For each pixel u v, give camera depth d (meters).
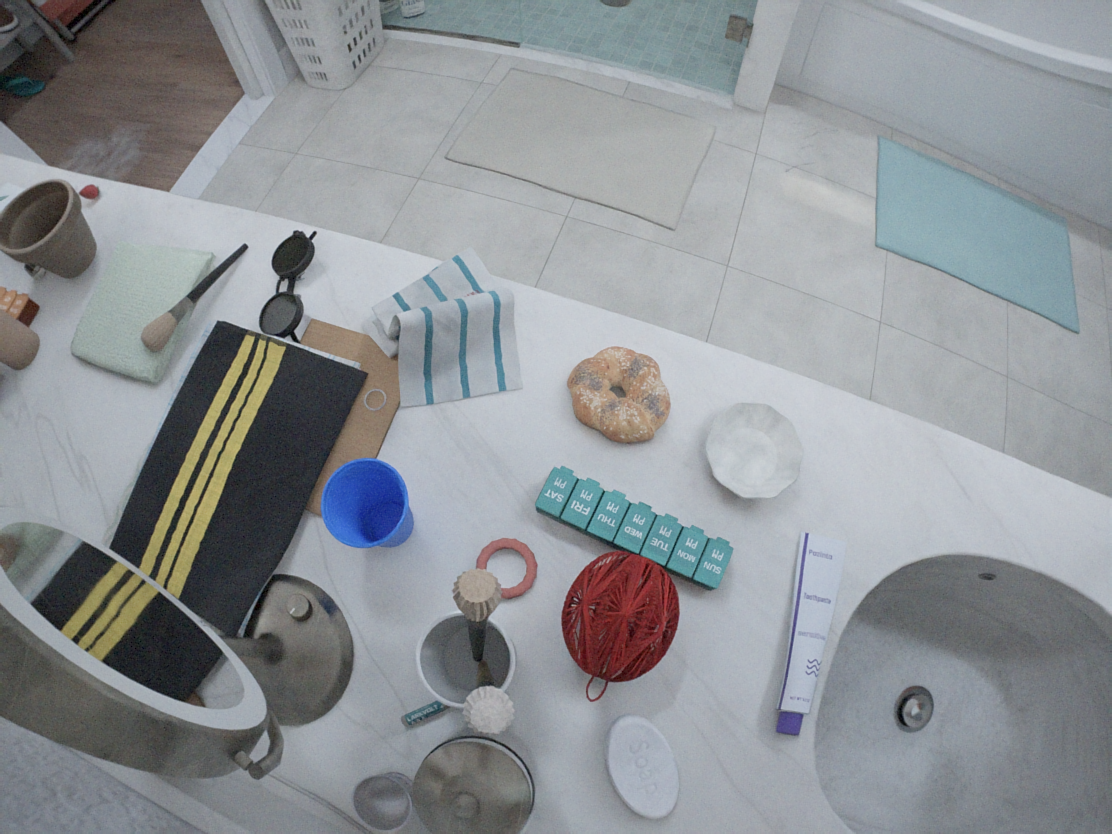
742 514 0.562
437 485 0.572
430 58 1.989
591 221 1.721
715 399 0.601
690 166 1.782
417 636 0.525
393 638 0.524
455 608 0.534
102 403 0.602
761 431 0.583
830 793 0.601
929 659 0.665
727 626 0.527
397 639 0.523
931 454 0.579
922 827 0.571
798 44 1.756
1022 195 1.817
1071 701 0.584
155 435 0.582
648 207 1.725
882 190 1.772
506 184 1.770
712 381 0.607
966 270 1.673
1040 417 1.516
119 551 0.535
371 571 0.544
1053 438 1.493
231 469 0.563
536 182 1.758
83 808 0.334
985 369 1.568
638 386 0.576
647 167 1.785
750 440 0.581
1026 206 1.784
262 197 1.777
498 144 1.817
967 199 1.785
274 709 0.484
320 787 0.473
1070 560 0.534
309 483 0.558
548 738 0.494
